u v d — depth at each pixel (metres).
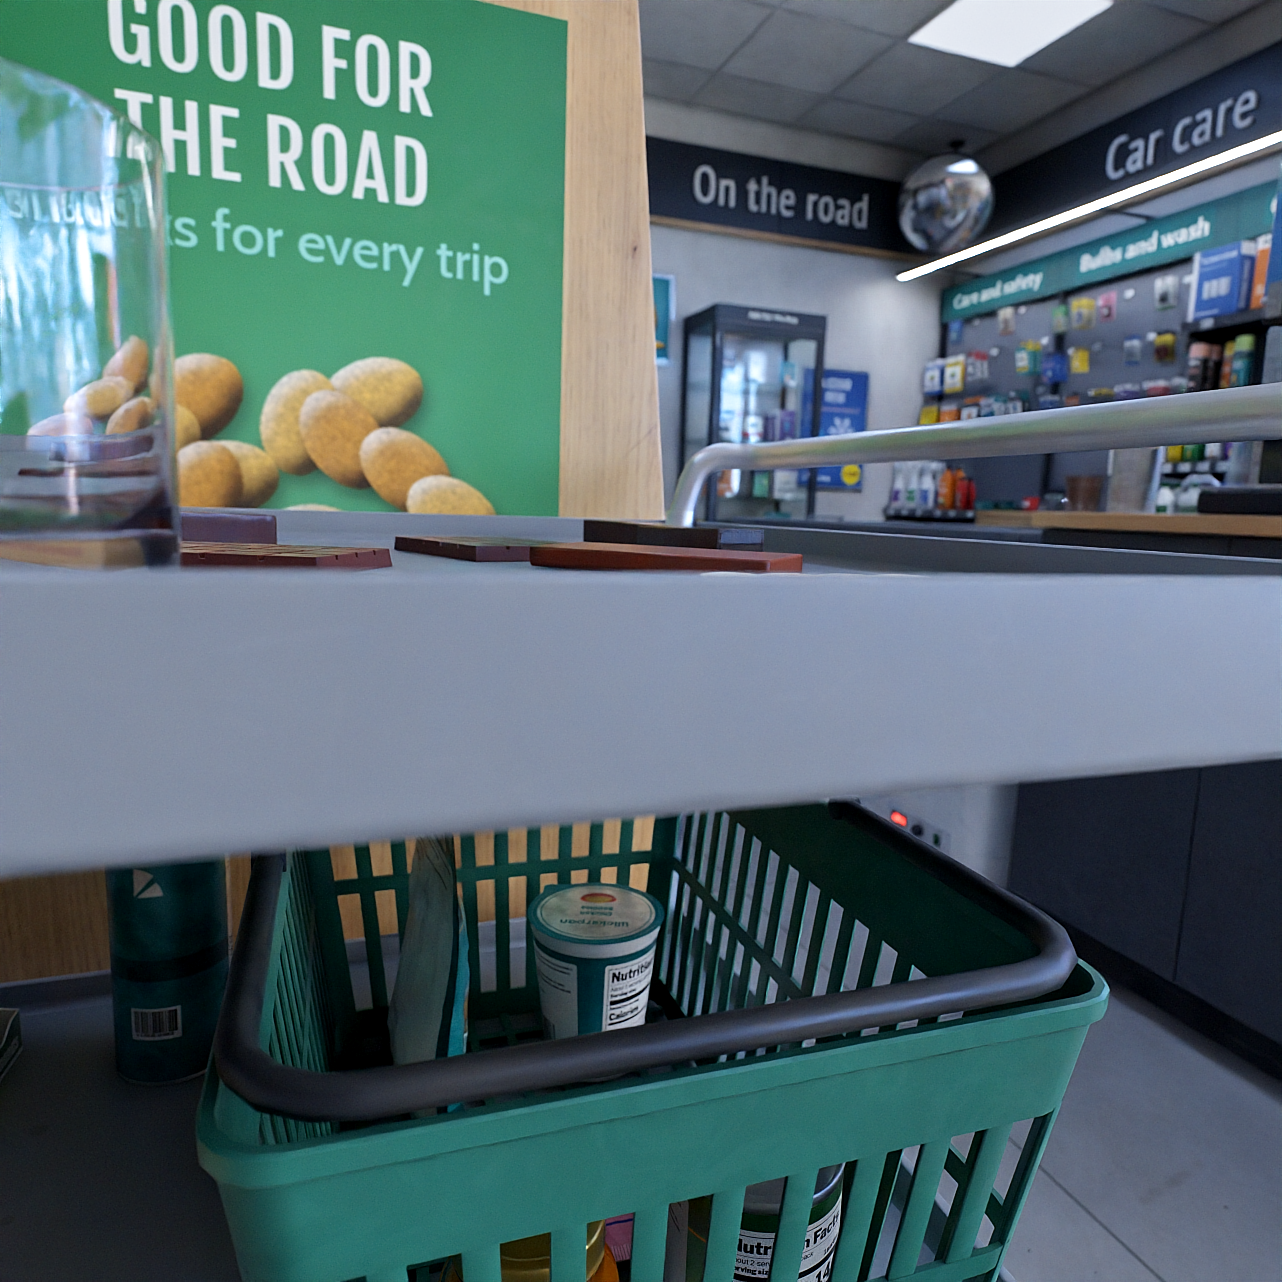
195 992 0.579
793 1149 0.279
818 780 0.156
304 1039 0.444
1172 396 0.388
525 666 0.135
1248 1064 1.477
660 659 0.142
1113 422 0.409
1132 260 3.982
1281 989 1.356
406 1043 0.523
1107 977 1.744
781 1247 0.291
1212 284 3.375
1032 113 4.515
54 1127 0.537
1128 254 4.001
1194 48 3.767
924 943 0.411
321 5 0.694
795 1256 0.294
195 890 0.571
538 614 0.134
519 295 0.777
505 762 0.136
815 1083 0.274
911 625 0.158
